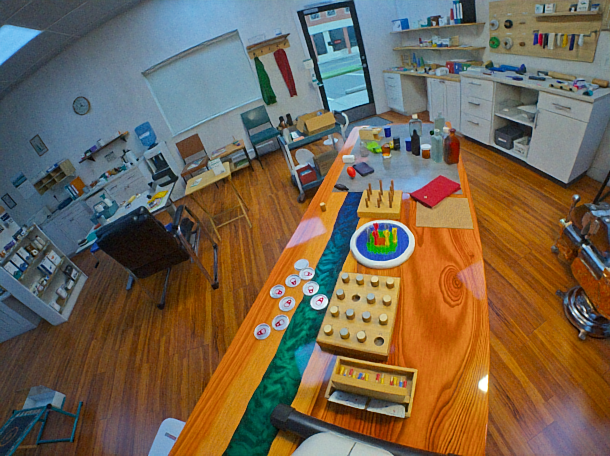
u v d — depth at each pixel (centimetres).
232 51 315.8
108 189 319.8
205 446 51.6
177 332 179.4
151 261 173.7
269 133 351.6
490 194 190.2
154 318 197.9
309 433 45.7
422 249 83.2
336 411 52.7
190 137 354.8
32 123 263.5
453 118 274.8
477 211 181.3
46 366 179.6
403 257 80.9
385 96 407.2
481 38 211.8
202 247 260.1
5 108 233.5
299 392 59.2
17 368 186.0
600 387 64.9
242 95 359.9
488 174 210.9
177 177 231.4
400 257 81.2
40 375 171.2
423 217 94.2
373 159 141.7
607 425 53.9
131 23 243.4
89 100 282.3
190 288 215.5
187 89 330.6
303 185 262.1
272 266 207.6
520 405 78.3
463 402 43.9
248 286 197.9
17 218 331.5
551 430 64.3
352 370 58.8
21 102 240.2
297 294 85.6
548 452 59.1
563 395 71.5
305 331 73.6
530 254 134.3
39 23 145.8
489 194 190.6
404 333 63.2
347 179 132.7
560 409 68.2
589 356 76.3
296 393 59.1
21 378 172.5
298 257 99.4
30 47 170.7
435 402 46.5
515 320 109.4
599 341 78.1
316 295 82.1
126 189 329.0
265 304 86.1
